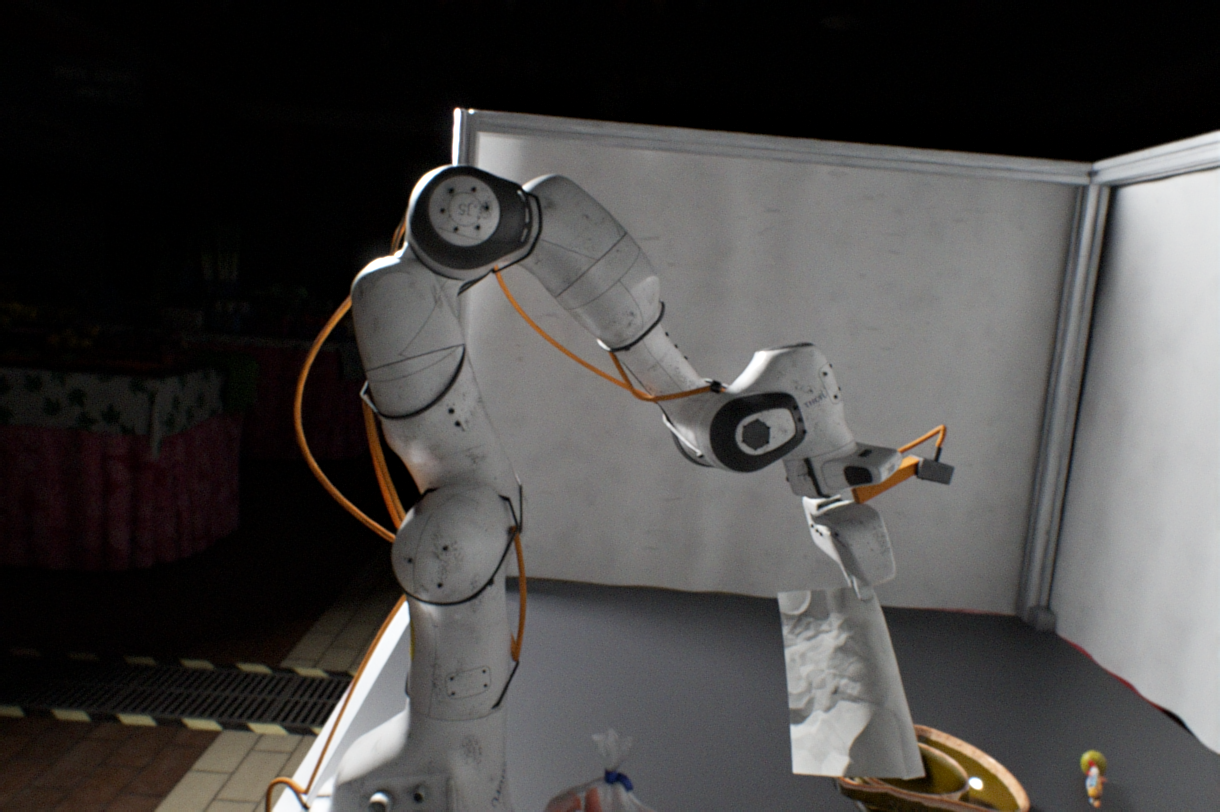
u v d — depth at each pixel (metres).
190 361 4.240
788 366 0.988
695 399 1.070
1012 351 1.753
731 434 0.962
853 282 1.730
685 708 1.285
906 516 1.782
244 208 28.501
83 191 12.814
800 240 1.715
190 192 14.942
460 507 0.851
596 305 0.931
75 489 3.754
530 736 1.171
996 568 1.810
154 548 3.917
